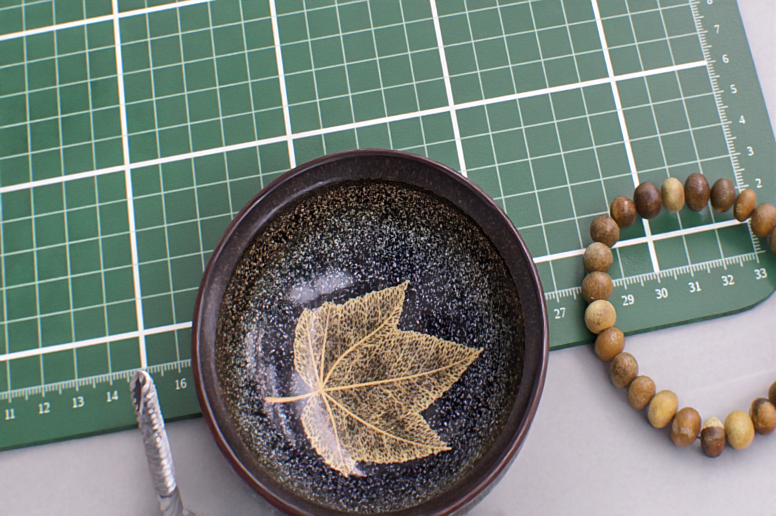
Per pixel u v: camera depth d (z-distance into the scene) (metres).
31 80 0.620
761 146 0.603
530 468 0.553
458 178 0.547
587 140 0.605
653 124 0.608
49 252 0.588
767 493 0.548
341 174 0.551
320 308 0.559
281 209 0.547
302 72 0.619
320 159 0.549
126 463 0.556
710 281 0.580
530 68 0.619
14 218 0.594
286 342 0.553
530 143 0.605
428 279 0.560
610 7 0.630
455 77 0.618
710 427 0.548
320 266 0.560
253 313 0.549
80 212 0.595
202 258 0.586
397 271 0.561
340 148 0.605
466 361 0.551
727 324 0.575
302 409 0.547
